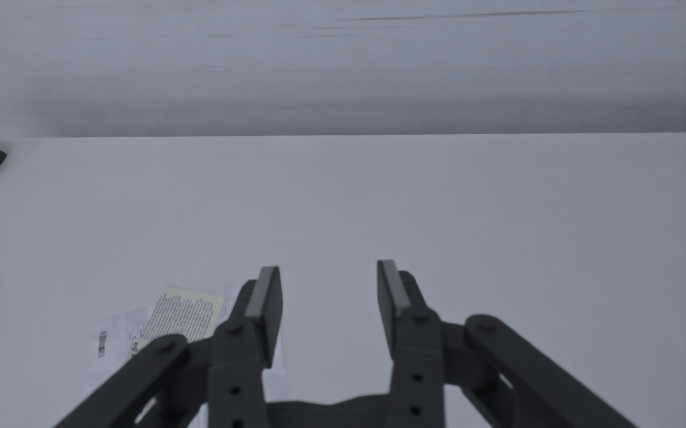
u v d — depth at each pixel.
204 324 0.522
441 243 0.547
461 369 0.107
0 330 0.552
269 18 0.600
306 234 0.579
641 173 0.570
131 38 0.660
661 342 0.452
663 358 0.443
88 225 0.632
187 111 0.817
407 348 0.092
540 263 0.517
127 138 0.727
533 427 0.086
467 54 0.624
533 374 0.088
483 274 0.517
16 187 0.693
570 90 0.669
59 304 0.563
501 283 0.508
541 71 0.640
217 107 0.797
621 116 0.712
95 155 0.713
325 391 0.464
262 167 0.655
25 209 0.664
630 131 0.744
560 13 0.548
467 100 0.713
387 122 0.788
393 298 0.123
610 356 0.450
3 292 0.584
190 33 0.639
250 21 0.608
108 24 0.639
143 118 0.853
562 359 0.454
